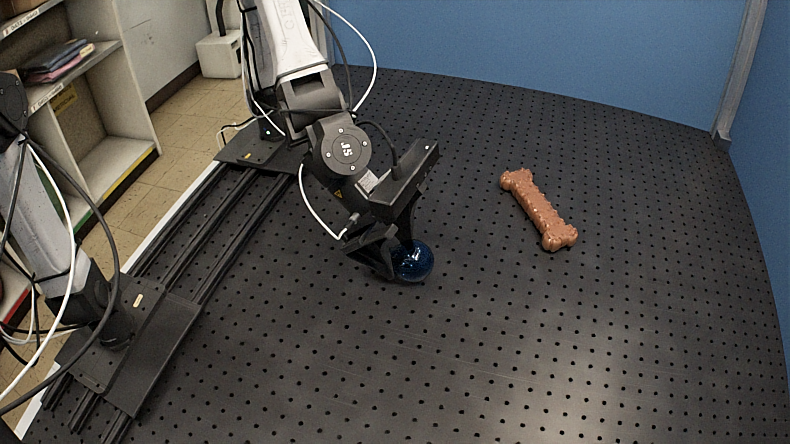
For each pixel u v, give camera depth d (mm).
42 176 1534
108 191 1872
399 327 604
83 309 443
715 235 690
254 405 521
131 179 2033
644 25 842
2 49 1373
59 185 1834
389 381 546
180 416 504
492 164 848
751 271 622
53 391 487
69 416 463
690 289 612
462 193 792
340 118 496
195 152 2204
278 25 526
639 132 928
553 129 933
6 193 330
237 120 2402
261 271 681
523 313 609
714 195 769
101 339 515
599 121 958
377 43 1115
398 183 511
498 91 1054
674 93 918
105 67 1872
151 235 749
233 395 538
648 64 901
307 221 756
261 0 520
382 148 895
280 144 859
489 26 989
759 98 710
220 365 562
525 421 495
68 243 428
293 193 809
